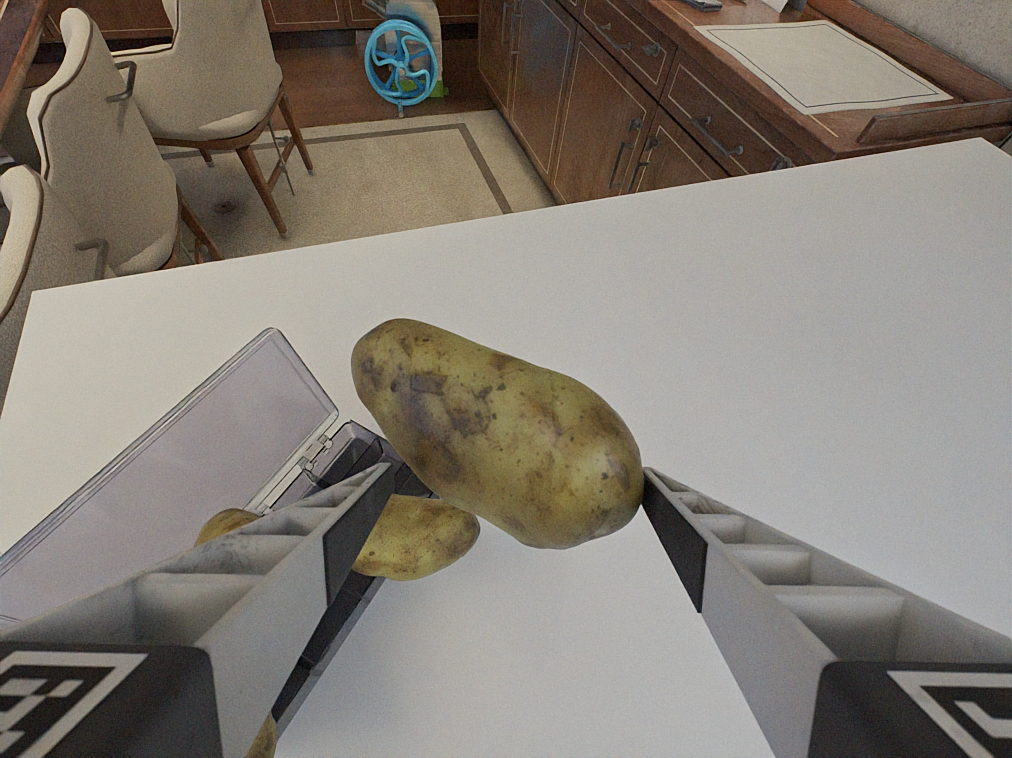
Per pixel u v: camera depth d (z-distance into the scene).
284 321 0.487
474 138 2.337
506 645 0.339
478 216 1.999
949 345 0.546
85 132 0.897
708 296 0.559
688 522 0.108
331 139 2.231
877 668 0.060
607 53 1.370
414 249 0.563
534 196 2.109
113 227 1.018
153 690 0.055
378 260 0.548
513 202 2.072
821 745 0.061
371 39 2.165
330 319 0.493
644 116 1.278
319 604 0.098
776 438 0.456
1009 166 0.796
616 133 1.421
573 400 0.130
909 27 1.040
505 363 0.131
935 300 0.588
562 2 1.532
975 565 0.400
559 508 0.123
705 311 0.545
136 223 1.059
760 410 0.473
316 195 1.990
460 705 0.317
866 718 0.054
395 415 0.141
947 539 0.412
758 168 0.974
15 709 0.052
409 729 0.307
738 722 0.324
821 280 0.592
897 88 0.966
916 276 0.612
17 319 0.573
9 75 0.962
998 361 0.538
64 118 0.854
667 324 0.528
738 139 1.004
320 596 0.098
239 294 0.502
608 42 1.351
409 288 0.527
